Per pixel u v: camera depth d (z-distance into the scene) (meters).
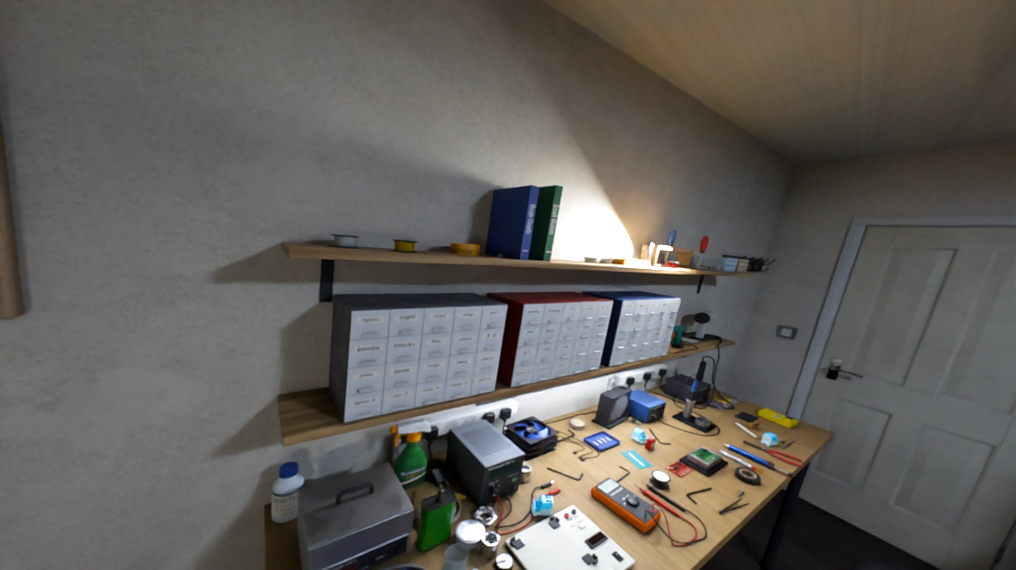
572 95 0.977
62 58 0.475
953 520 1.532
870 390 1.736
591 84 1.006
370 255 0.588
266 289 0.673
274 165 0.634
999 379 1.437
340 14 0.636
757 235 1.922
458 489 0.865
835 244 1.845
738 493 0.945
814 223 1.915
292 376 0.738
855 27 0.852
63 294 0.527
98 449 0.591
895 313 1.673
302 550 0.616
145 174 0.545
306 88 0.634
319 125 0.658
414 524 0.749
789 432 1.324
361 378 0.640
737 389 2.213
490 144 0.870
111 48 0.496
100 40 0.489
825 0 0.776
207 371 0.652
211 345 0.645
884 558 1.593
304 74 0.627
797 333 1.970
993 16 0.779
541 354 0.901
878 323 1.719
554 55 0.913
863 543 1.671
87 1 0.475
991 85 1.046
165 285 0.589
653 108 1.183
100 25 0.486
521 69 0.868
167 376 0.620
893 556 1.609
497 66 0.831
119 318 0.567
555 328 0.907
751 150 1.647
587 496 0.881
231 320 0.654
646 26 0.918
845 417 1.811
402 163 0.761
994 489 1.442
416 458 0.847
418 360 0.699
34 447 0.548
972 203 1.492
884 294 1.706
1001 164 1.435
